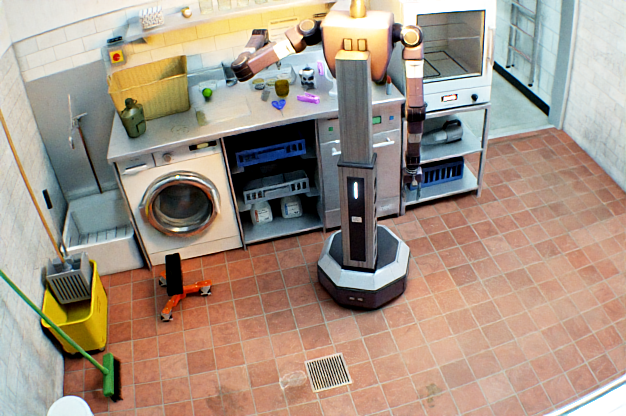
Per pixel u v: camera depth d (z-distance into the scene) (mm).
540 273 2960
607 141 3566
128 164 2778
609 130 3509
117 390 2481
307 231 3432
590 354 2453
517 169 3772
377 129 2992
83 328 2533
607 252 3017
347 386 2517
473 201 3528
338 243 2940
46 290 2664
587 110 3737
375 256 2773
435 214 3457
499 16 4704
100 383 2581
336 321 2846
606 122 3524
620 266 2908
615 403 1321
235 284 3115
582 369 2392
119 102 2765
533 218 3341
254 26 3072
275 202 3596
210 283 2997
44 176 3066
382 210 3377
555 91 4059
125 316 2958
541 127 4203
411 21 2659
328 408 2424
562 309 2725
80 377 2610
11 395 1891
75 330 2529
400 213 3475
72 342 2308
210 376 2611
